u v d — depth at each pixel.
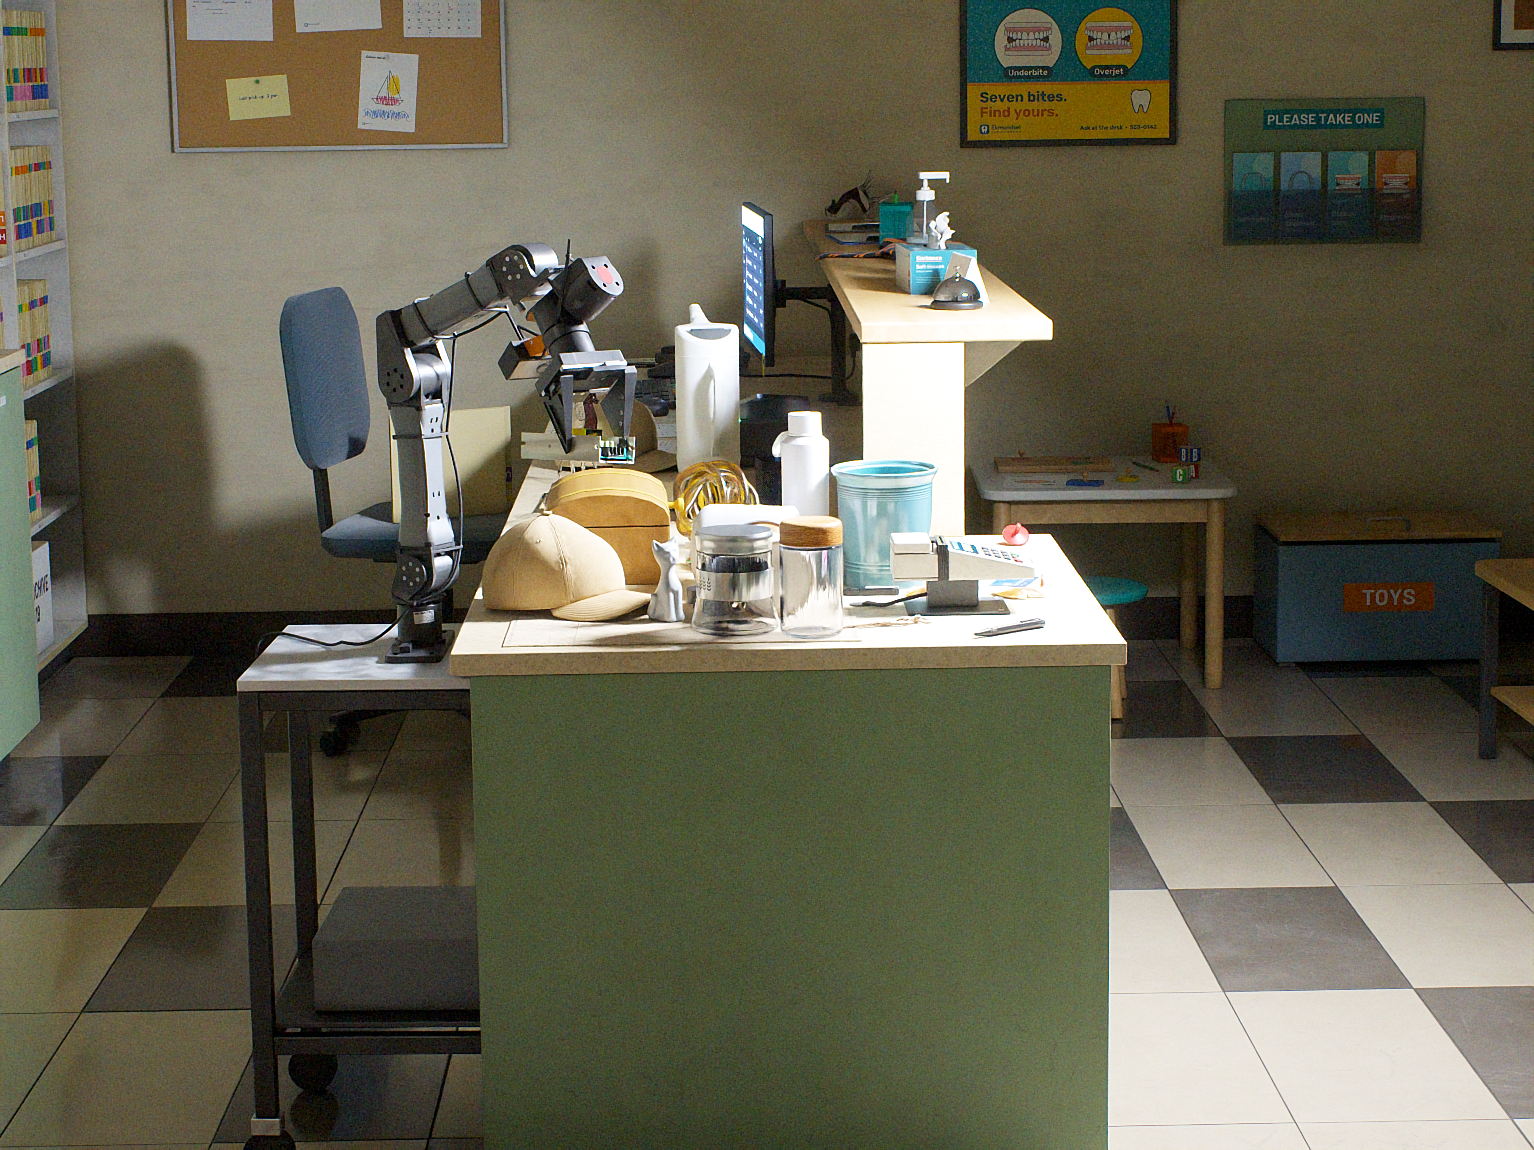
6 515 6.320
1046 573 4.487
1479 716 6.496
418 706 4.036
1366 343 7.719
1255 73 7.601
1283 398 7.740
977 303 4.977
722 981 4.035
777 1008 4.042
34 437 7.289
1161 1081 4.503
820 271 7.667
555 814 3.993
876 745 3.984
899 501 4.341
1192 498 7.127
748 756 3.984
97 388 7.688
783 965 4.033
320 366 6.658
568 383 3.920
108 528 7.749
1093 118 7.599
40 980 5.073
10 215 7.007
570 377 3.920
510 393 7.707
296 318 6.579
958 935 4.029
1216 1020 4.780
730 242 7.651
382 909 4.300
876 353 4.780
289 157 7.598
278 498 7.743
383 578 7.782
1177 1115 4.359
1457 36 7.593
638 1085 4.057
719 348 5.387
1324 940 5.197
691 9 7.552
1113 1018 4.797
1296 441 7.759
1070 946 4.034
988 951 4.034
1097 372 7.721
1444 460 7.773
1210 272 7.683
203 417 7.705
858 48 7.575
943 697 3.975
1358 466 7.772
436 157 7.604
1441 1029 4.722
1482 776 6.335
